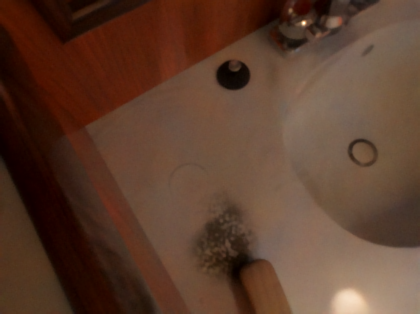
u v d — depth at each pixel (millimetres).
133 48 306
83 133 336
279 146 365
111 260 137
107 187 289
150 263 271
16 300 150
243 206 343
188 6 301
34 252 157
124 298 125
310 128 516
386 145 511
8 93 144
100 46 279
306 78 403
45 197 126
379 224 458
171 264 324
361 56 461
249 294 285
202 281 319
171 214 340
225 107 380
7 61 171
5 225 161
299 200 345
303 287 317
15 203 164
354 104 531
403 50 479
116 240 163
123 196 340
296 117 501
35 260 155
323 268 323
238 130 371
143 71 347
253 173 354
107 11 236
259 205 343
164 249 329
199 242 331
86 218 139
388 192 485
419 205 463
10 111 139
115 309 115
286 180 352
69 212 127
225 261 325
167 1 280
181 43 344
